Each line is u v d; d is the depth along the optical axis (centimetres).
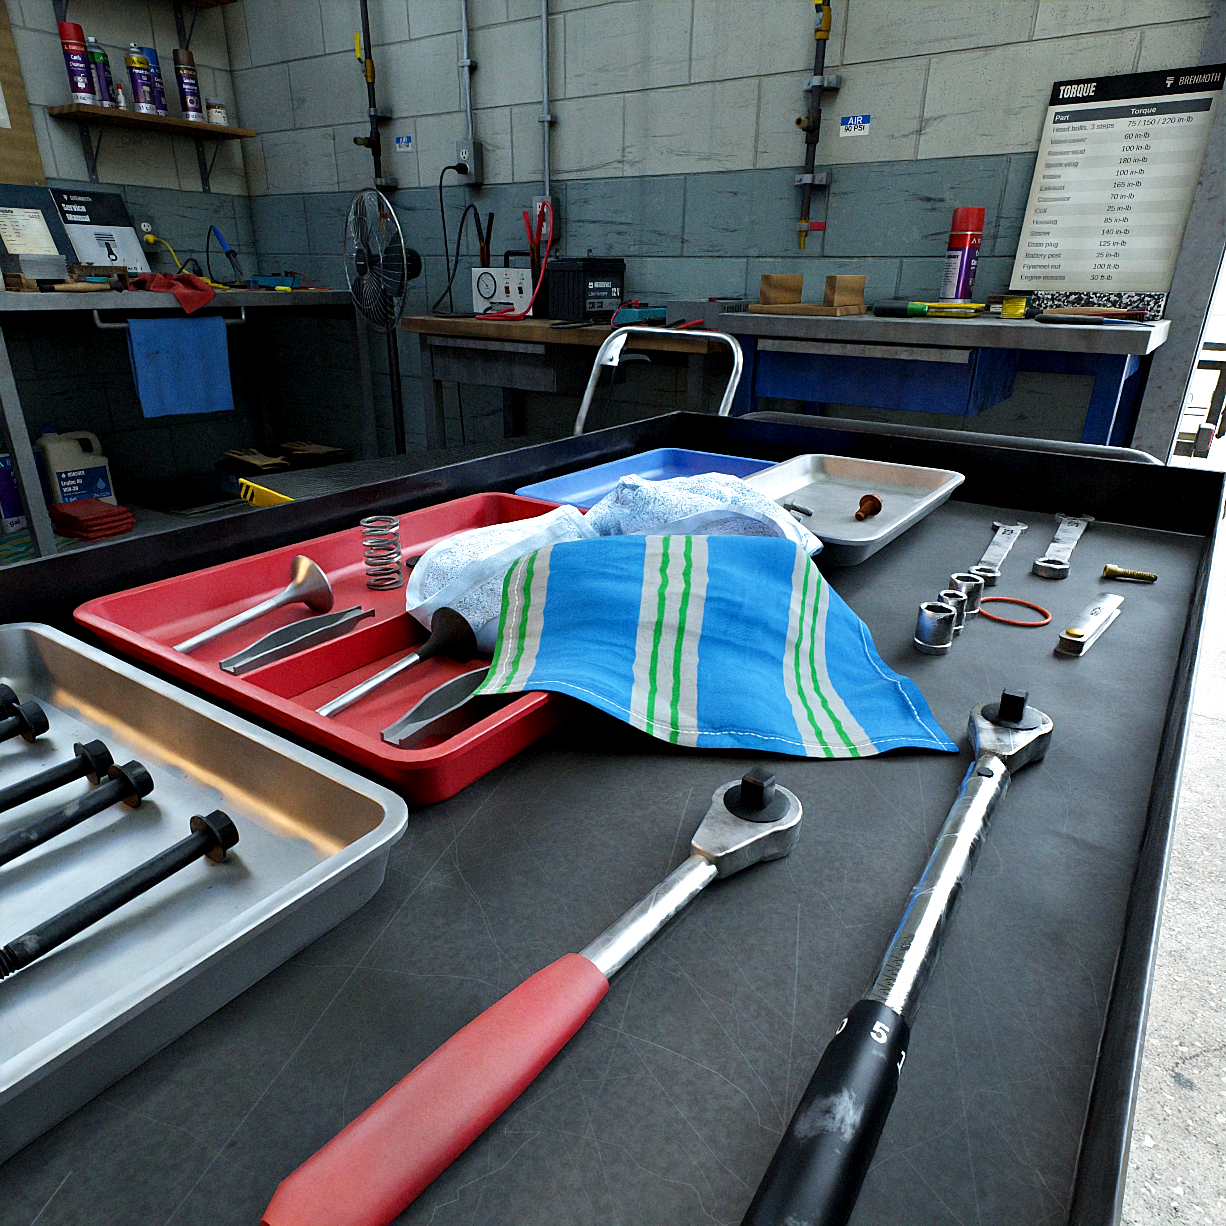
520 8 242.9
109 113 271.1
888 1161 19.5
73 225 273.9
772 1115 20.5
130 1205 18.4
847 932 26.1
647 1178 19.0
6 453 260.3
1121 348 144.0
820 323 171.3
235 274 302.9
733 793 30.3
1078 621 47.4
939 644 44.9
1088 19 172.8
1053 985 24.3
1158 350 174.0
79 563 43.5
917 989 22.5
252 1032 22.5
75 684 37.8
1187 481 65.6
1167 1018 123.3
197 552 48.6
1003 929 26.3
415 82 271.3
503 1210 18.4
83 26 277.8
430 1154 18.4
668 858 29.2
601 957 23.6
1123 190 174.7
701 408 202.4
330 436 348.8
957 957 25.2
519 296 245.5
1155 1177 101.9
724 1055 22.0
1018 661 44.5
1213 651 243.0
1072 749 36.3
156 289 247.8
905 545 63.2
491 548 45.0
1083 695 41.0
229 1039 22.3
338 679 40.7
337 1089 21.0
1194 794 176.2
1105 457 73.2
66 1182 18.9
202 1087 21.0
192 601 46.4
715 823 28.8
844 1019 21.5
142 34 291.8
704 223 230.7
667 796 32.7
